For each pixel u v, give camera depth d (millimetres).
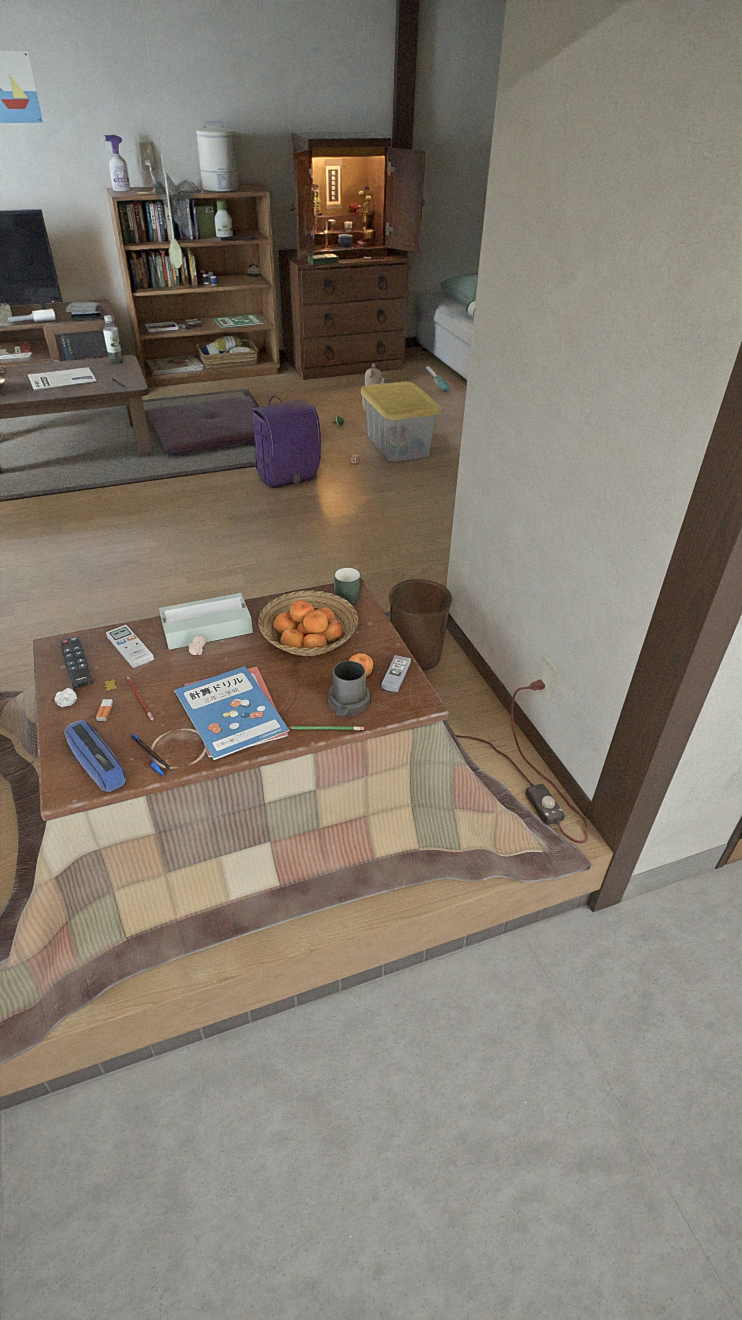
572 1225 1528
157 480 3430
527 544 1992
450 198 4514
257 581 2817
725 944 2015
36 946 1556
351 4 3779
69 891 1603
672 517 1452
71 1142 1622
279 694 1771
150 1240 1494
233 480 3448
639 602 1601
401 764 1822
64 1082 1684
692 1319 1420
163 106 3764
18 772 2042
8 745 2116
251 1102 1691
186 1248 1485
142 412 3471
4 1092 1584
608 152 1406
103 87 3638
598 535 1688
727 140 1160
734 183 1165
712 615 1423
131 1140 1627
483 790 1854
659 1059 1782
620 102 1351
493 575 2216
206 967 1651
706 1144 1647
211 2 3587
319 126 4051
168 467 3517
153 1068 1741
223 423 3751
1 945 1657
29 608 2654
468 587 2398
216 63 3734
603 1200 1563
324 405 4171
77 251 4011
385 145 3919
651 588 1555
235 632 1930
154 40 3599
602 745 1856
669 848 2011
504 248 1799
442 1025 1832
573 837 1943
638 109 1315
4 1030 1515
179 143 3880
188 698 1738
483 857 1864
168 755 1613
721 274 1224
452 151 4359
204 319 4387
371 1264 1472
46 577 2806
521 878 1827
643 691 1651
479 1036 1814
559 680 1985
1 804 1983
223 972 1643
